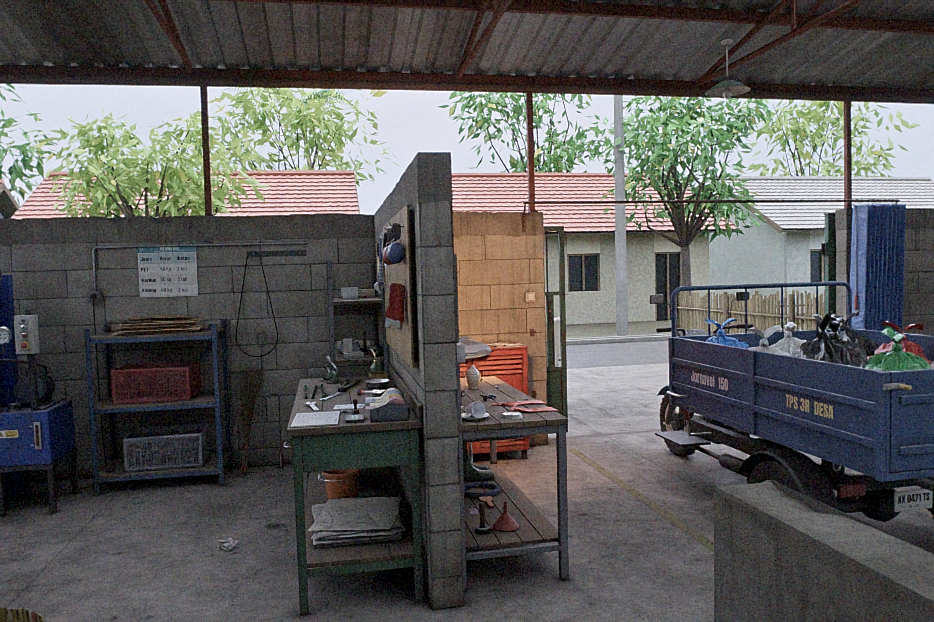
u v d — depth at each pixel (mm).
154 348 5521
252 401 5584
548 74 6256
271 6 4957
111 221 5416
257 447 5705
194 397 5296
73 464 5046
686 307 10967
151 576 3594
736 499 1525
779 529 1377
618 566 3568
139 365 5443
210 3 4869
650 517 4266
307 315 5732
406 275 3325
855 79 6781
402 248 3320
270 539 4078
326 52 5633
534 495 4762
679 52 6024
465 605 3193
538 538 3451
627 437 6349
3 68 5448
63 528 4338
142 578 3571
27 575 3633
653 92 6248
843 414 2933
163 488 5151
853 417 2877
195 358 5582
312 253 5716
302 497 3111
